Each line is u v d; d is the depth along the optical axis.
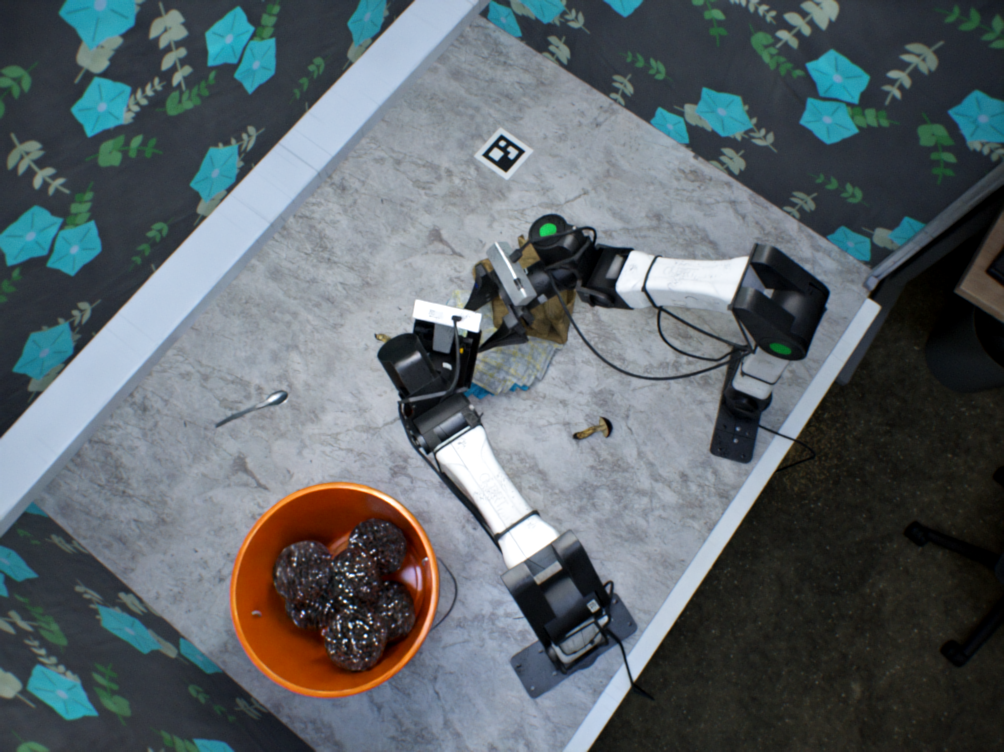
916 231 1.213
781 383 1.306
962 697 1.904
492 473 0.865
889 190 1.180
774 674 1.917
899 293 2.154
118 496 1.246
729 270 0.921
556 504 1.248
